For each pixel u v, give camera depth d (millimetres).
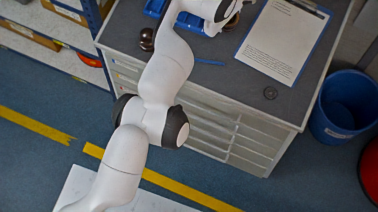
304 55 1978
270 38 1997
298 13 2026
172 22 1661
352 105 2859
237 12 1934
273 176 2818
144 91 1520
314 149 2859
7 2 2487
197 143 2629
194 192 2792
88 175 1941
